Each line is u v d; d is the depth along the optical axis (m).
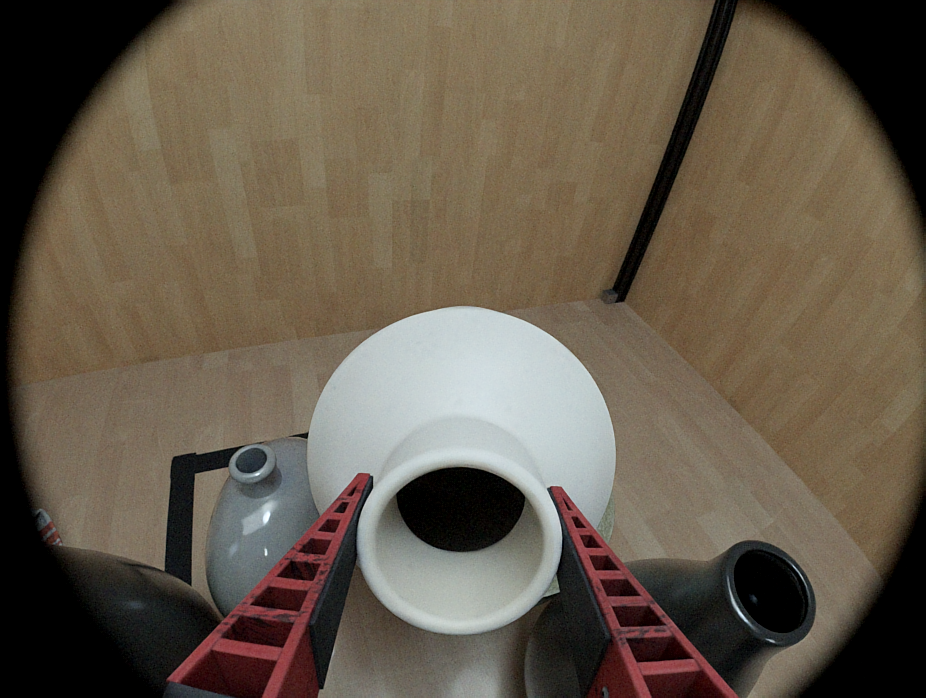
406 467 0.106
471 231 0.779
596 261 0.960
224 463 0.576
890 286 0.508
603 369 0.844
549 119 0.684
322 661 0.079
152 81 0.439
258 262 0.663
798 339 0.660
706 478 0.667
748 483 0.668
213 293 0.666
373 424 0.149
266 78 0.495
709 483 0.660
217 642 0.064
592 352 0.882
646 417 0.757
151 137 0.482
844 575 0.546
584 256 0.935
